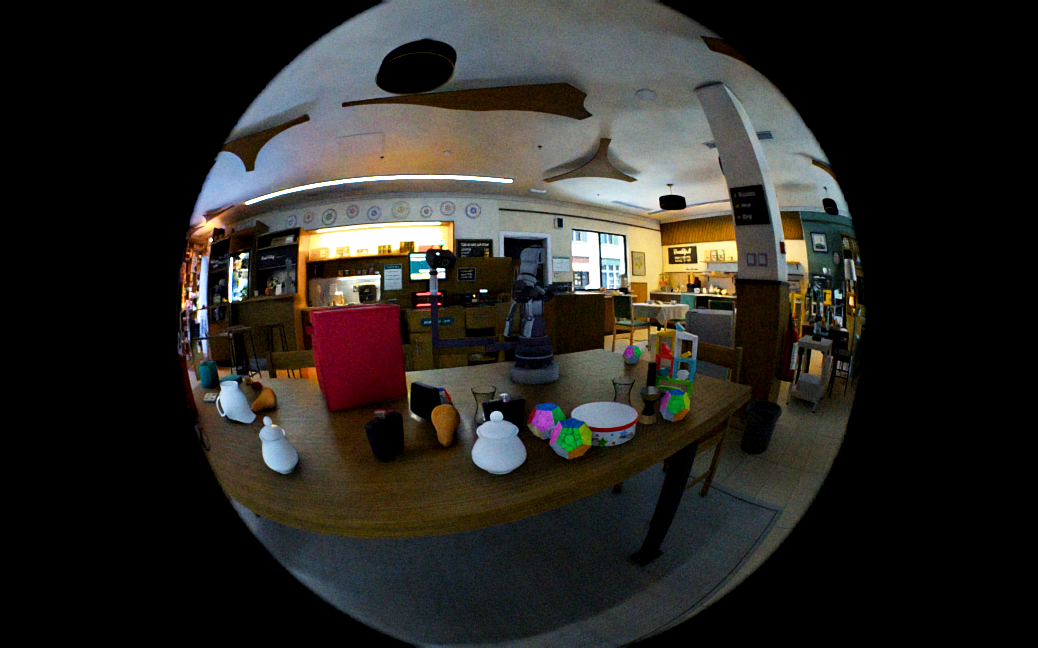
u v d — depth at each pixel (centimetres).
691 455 75.1
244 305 263.9
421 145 321.4
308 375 345.5
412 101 202.1
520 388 99.4
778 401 197.1
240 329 195.3
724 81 121.7
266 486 28.1
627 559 84.3
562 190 557.2
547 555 95.1
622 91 202.6
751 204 153.6
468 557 93.0
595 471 49.1
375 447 49.2
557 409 64.3
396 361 86.4
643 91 193.8
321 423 62.7
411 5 62.9
